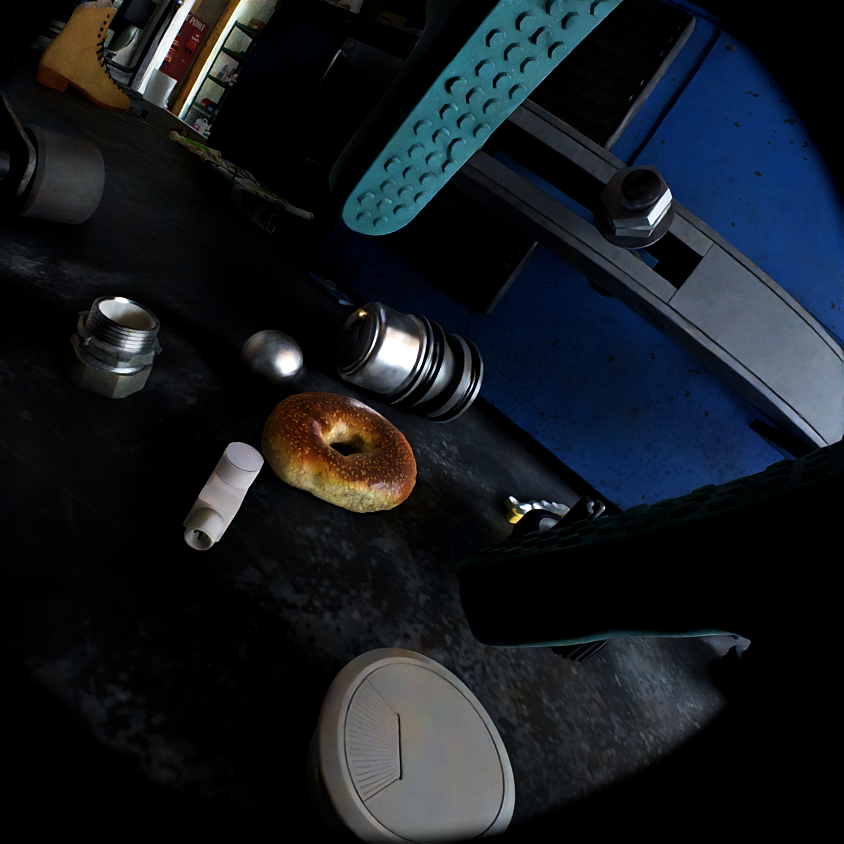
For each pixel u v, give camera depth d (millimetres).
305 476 222
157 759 93
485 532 305
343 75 1250
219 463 170
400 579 214
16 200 269
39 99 628
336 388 365
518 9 51
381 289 623
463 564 57
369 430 275
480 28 53
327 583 185
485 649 203
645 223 243
